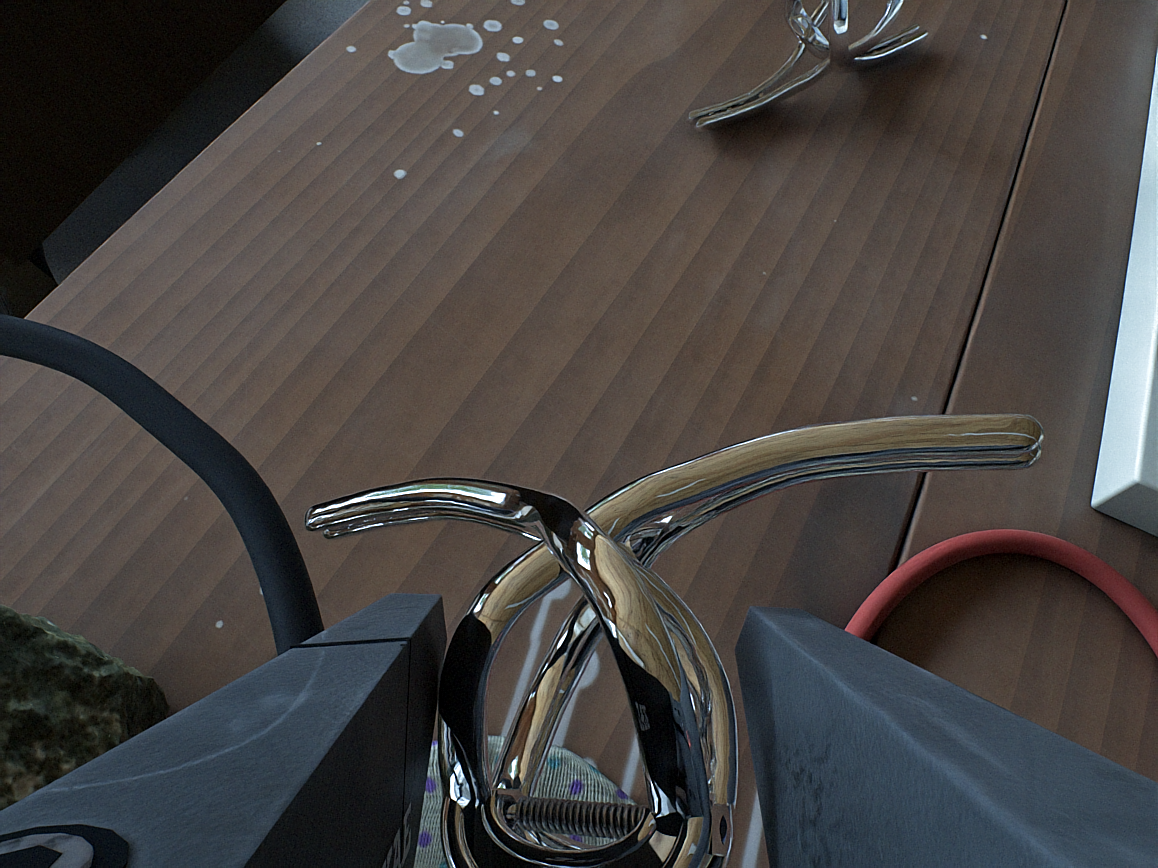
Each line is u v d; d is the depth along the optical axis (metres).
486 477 0.191
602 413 0.201
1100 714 0.172
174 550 0.177
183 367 0.200
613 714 0.166
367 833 0.058
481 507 0.112
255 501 0.098
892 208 0.242
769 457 0.095
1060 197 0.250
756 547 0.186
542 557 0.097
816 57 0.263
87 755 0.124
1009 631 0.180
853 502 0.193
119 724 0.130
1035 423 0.084
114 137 0.739
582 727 0.164
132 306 0.208
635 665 0.083
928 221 0.241
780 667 0.082
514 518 0.107
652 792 0.082
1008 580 0.186
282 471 0.188
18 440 0.188
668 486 0.098
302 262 0.218
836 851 0.064
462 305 0.214
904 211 0.242
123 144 0.747
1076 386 0.214
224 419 0.194
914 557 0.182
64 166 0.705
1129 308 0.223
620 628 0.085
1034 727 0.056
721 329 0.216
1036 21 0.296
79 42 0.707
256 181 0.232
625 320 0.215
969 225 0.241
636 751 0.162
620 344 0.211
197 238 0.220
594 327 0.214
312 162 0.237
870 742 0.059
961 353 0.219
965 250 0.236
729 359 0.211
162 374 0.199
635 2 0.285
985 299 0.227
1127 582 0.181
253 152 0.237
